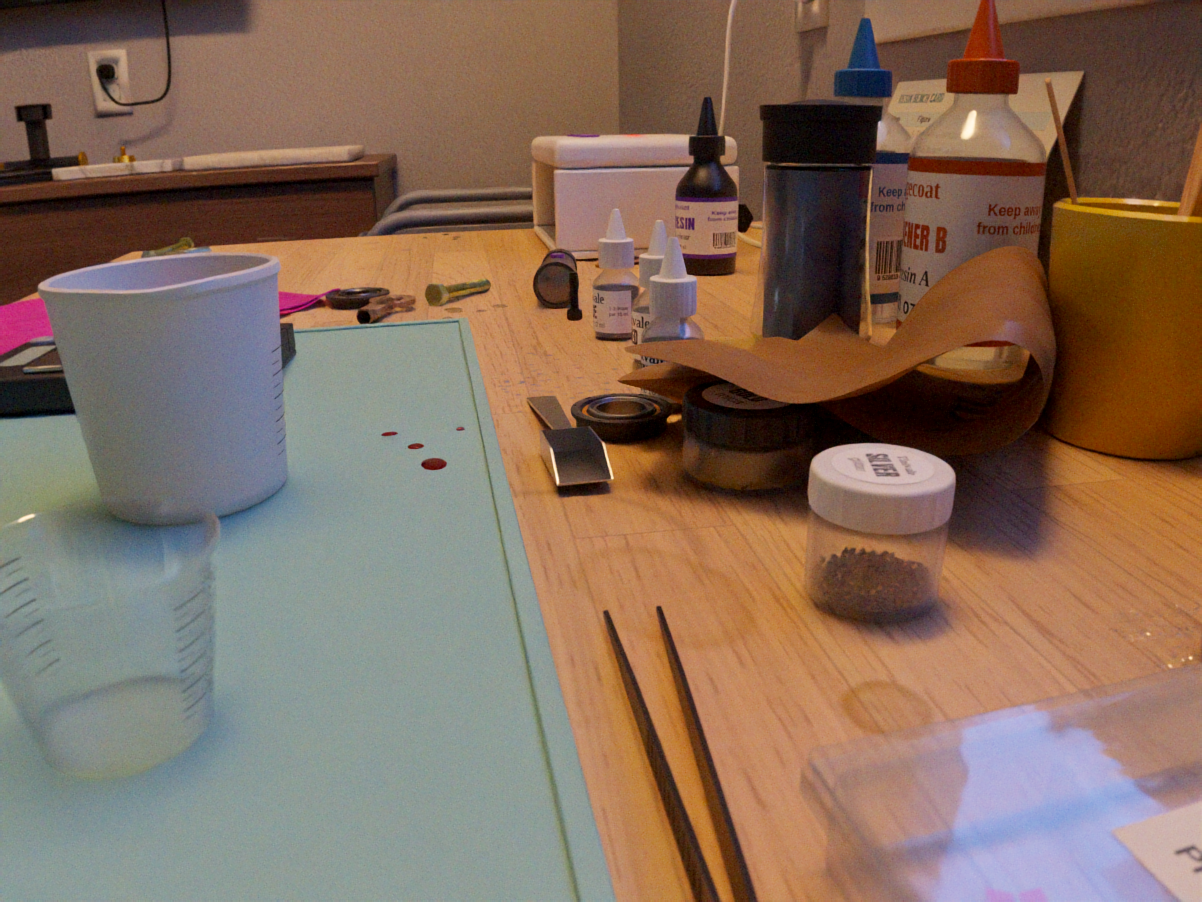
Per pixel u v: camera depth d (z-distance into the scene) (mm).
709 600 199
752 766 147
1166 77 391
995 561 213
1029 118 483
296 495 254
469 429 306
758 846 130
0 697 161
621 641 184
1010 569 209
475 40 1648
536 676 166
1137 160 418
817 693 165
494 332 457
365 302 525
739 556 219
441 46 1642
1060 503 244
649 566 215
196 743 150
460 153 1715
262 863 124
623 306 427
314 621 189
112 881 120
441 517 238
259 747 149
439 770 144
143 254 721
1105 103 435
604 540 228
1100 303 265
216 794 138
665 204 677
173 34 1554
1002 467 270
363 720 156
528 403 340
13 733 151
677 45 1263
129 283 256
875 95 429
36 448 297
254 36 1580
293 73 1614
